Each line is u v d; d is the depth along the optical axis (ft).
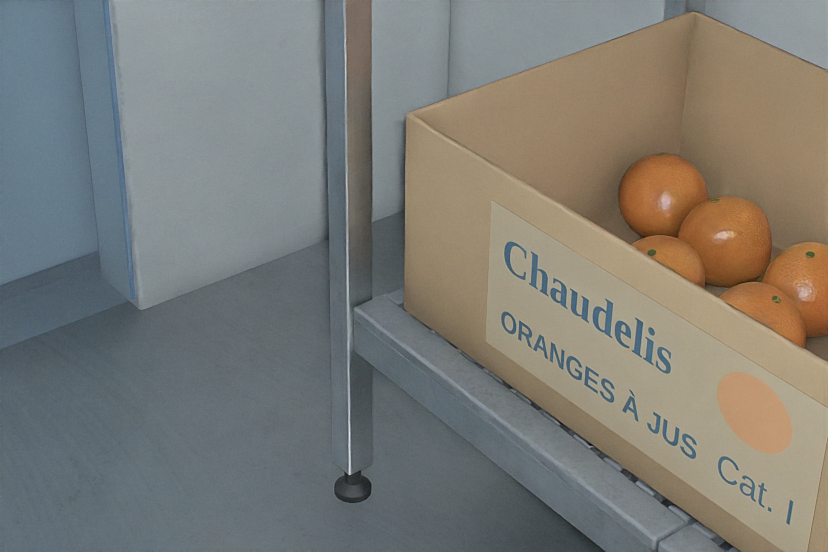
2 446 4.935
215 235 5.573
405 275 4.304
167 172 5.336
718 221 4.317
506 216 3.879
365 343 4.406
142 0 4.999
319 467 4.873
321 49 5.500
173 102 5.231
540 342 3.938
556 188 4.527
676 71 4.630
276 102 5.482
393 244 5.873
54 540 4.605
